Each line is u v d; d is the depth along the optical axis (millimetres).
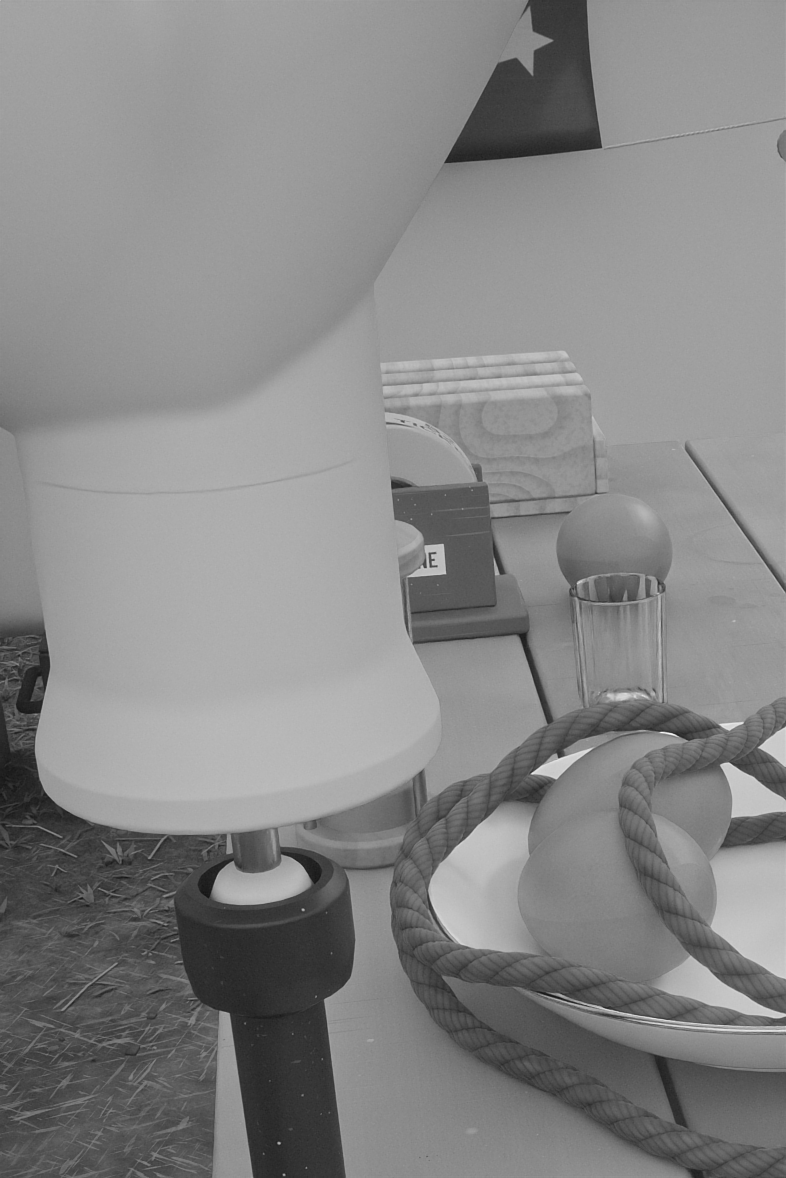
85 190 428
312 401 482
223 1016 750
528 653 1111
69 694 507
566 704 1020
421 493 1087
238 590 486
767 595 1164
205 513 478
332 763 506
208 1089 2120
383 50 438
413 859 734
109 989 2313
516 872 791
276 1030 563
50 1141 2037
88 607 491
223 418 471
